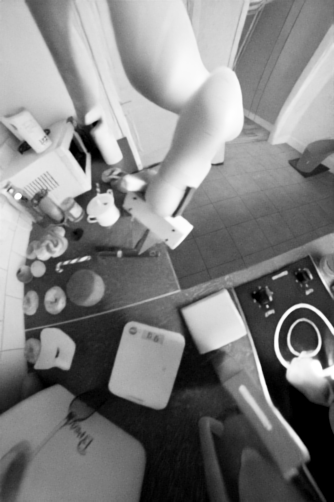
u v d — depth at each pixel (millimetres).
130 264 494
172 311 420
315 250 389
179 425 298
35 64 510
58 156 465
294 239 1290
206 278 1340
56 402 305
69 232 601
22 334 466
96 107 455
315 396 266
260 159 1761
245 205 1528
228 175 1723
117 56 956
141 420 317
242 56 2079
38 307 504
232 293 406
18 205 484
